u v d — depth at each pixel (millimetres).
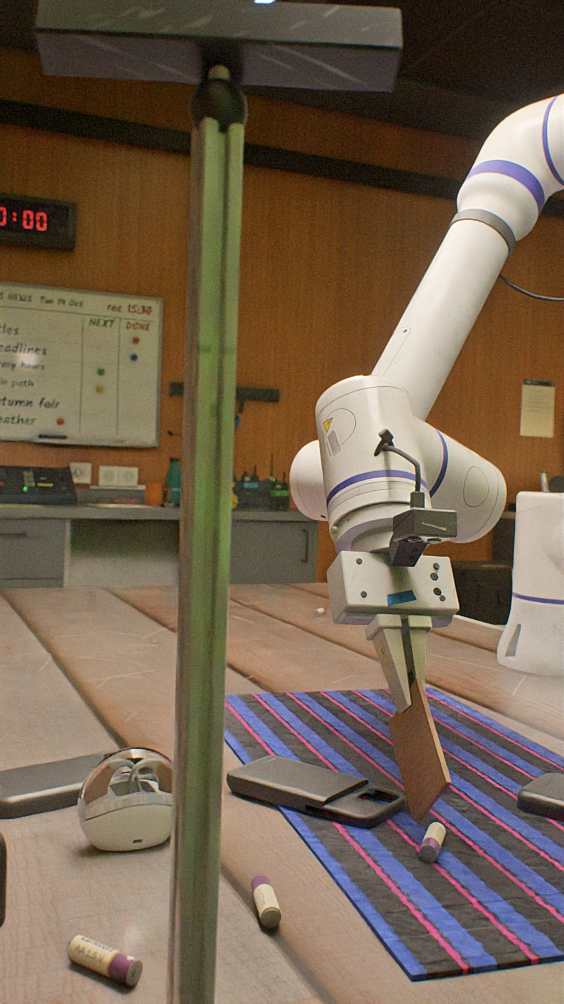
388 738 1041
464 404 4678
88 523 3947
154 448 4077
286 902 644
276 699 1202
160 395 4076
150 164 4010
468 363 4675
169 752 976
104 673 1337
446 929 605
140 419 4029
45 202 3786
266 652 1533
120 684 1273
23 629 1669
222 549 437
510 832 775
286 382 4302
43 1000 517
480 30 3546
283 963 564
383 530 837
